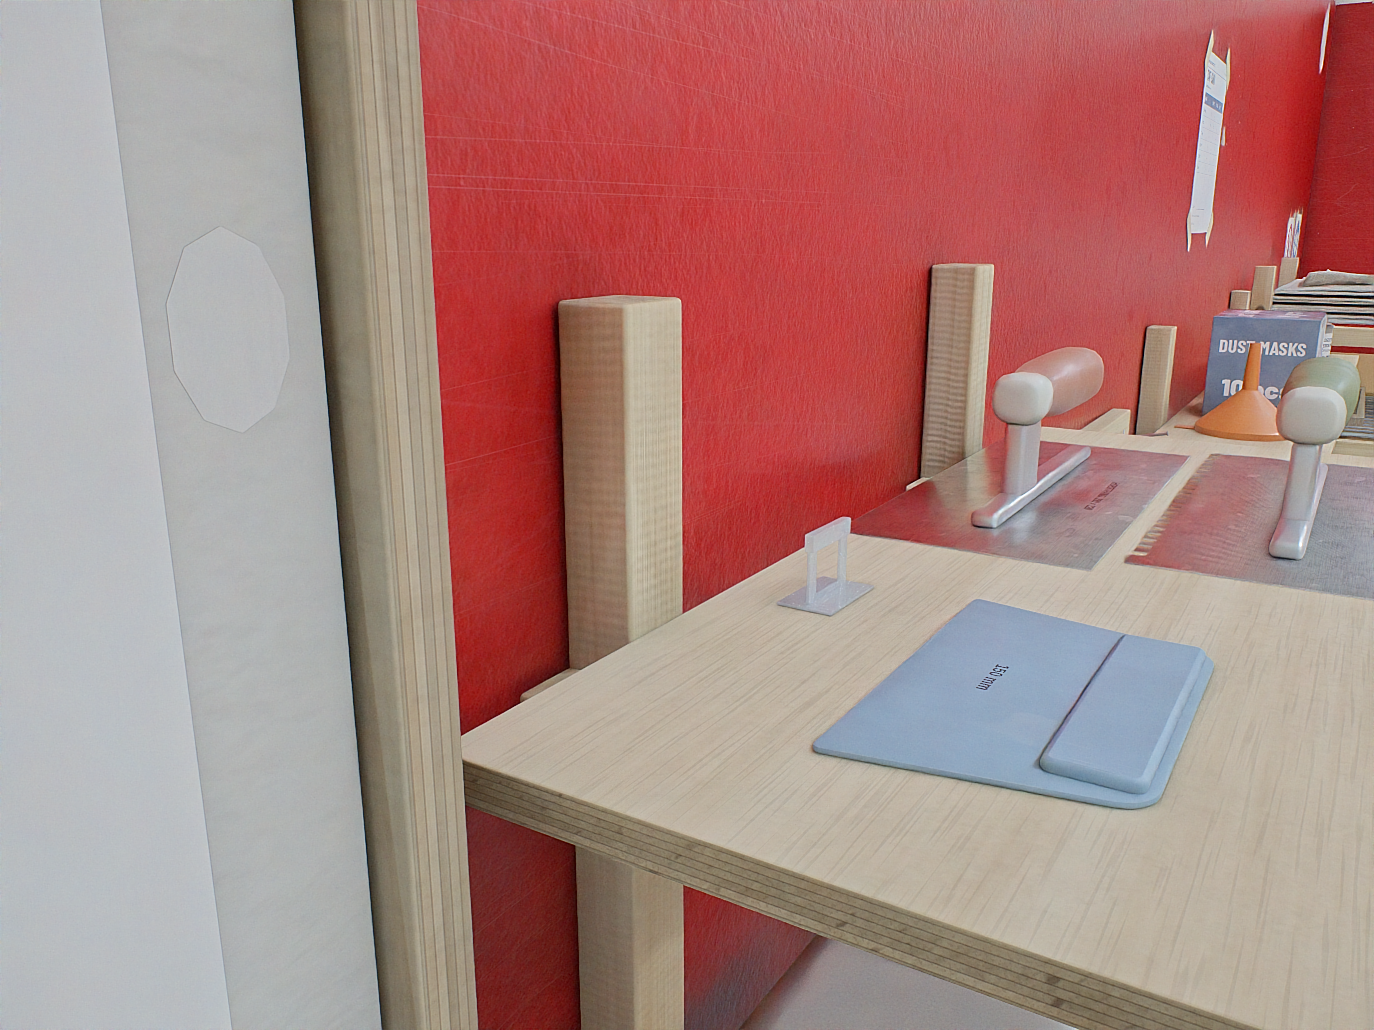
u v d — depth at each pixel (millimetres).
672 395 398
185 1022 231
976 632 397
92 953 211
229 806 234
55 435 192
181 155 205
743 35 466
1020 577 465
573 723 330
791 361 546
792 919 258
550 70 366
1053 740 306
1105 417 1178
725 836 269
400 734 260
